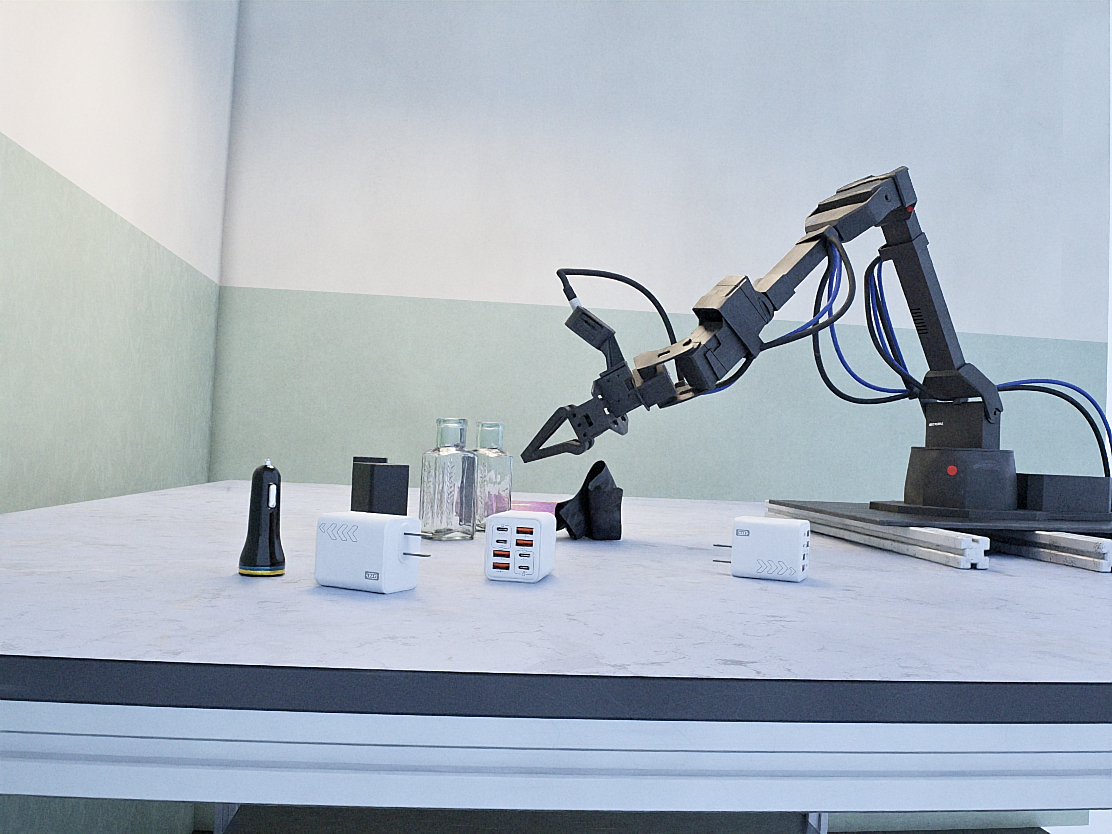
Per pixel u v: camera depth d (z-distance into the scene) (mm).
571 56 2492
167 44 1832
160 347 1908
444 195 2446
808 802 430
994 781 438
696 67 2530
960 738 437
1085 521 1134
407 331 2426
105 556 708
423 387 2427
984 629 566
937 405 1226
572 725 421
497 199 2461
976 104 2619
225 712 409
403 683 406
